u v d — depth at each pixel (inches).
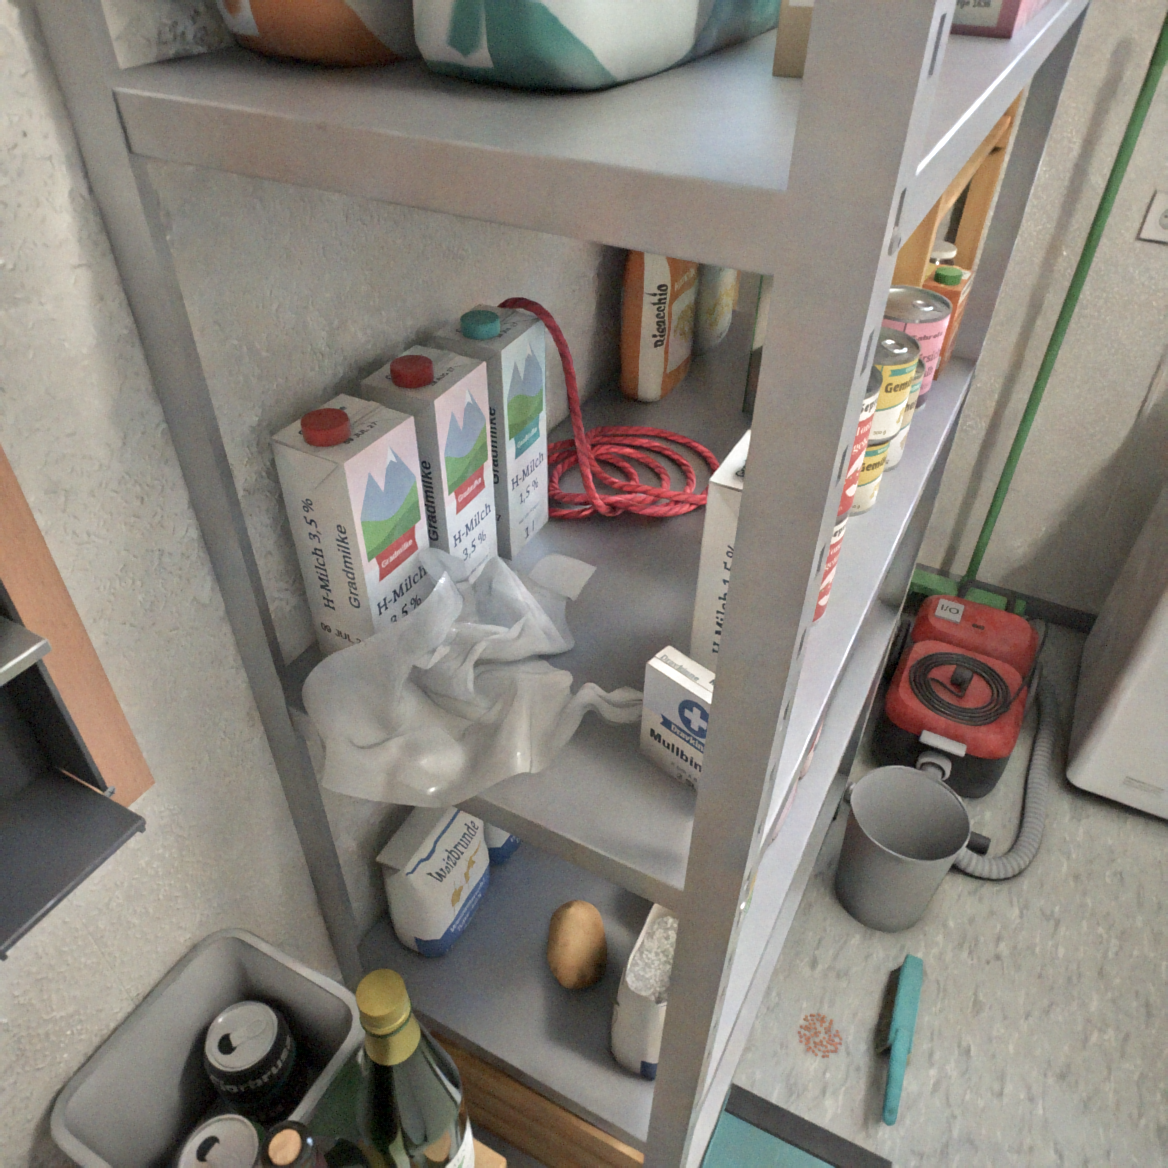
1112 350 71.30
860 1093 53.98
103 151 17.62
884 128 10.97
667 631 30.08
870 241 11.78
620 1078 34.98
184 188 20.46
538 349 29.93
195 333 21.95
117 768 23.37
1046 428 77.06
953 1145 51.86
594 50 15.67
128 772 23.76
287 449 23.34
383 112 15.30
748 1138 51.89
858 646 54.02
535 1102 42.59
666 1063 28.46
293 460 23.48
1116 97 62.40
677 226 13.00
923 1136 52.21
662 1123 31.28
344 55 17.63
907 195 12.23
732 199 12.41
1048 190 67.35
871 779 61.22
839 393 13.16
